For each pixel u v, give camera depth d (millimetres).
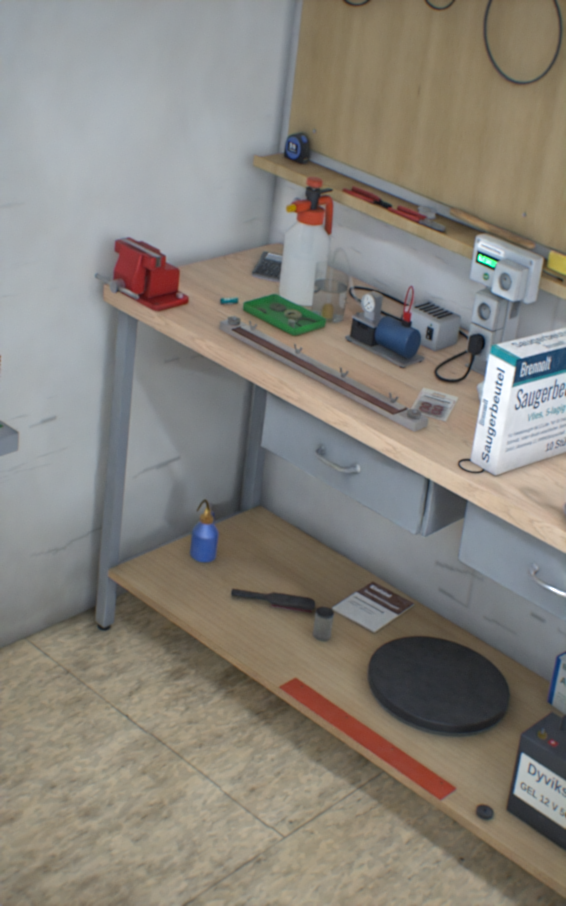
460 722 3813
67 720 3972
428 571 4356
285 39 4288
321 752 4009
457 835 3796
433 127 4013
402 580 4431
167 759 3891
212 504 4389
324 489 4571
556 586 3237
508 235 3869
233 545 4488
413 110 4046
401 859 3688
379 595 4349
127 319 4007
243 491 4812
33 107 3676
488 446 3334
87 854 3545
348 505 4517
